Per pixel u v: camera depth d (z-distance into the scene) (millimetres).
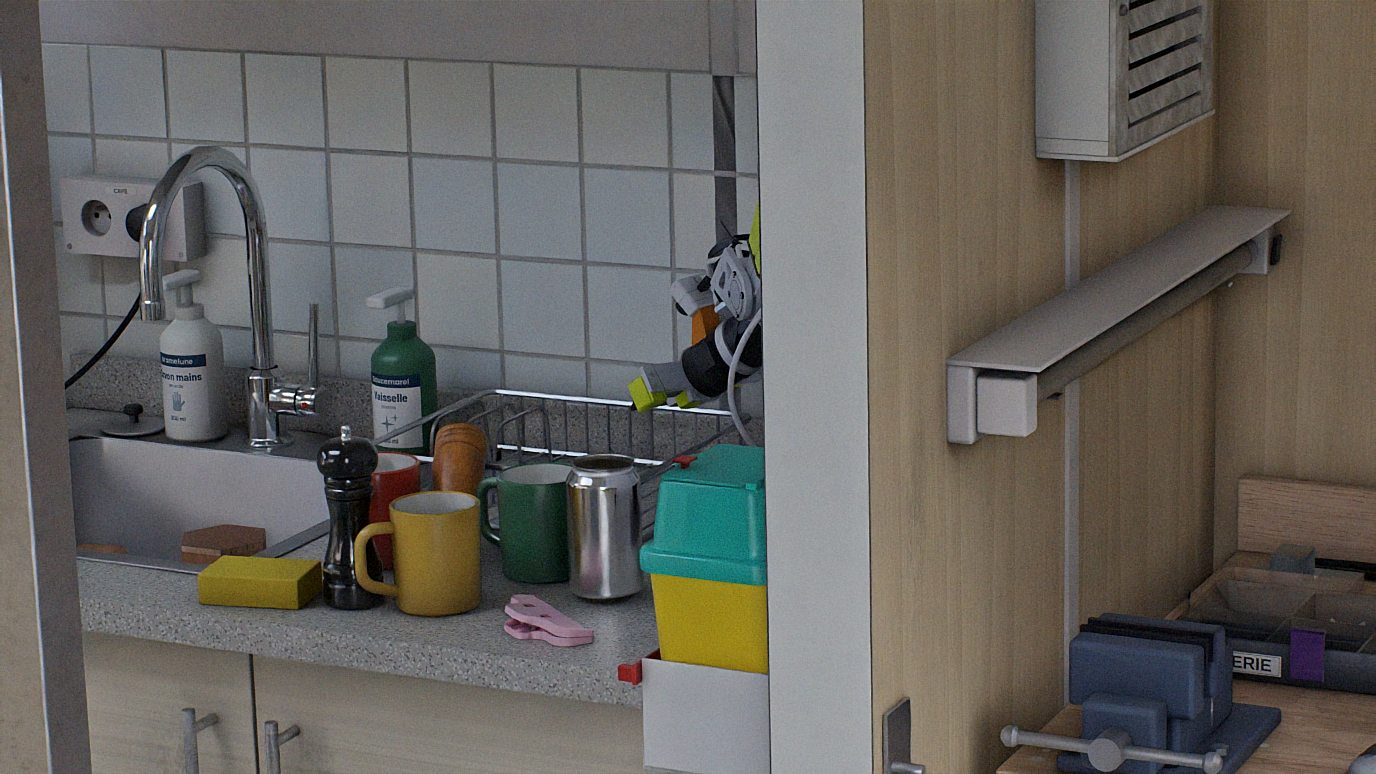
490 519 3135
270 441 3452
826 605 2381
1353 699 2675
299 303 3516
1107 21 2543
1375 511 3021
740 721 2464
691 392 3161
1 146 1361
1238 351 3067
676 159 3279
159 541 3508
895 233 2349
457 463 3044
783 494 2377
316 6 3428
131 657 2986
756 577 2427
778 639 2405
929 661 2477
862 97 2282
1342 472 3048
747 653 2456
